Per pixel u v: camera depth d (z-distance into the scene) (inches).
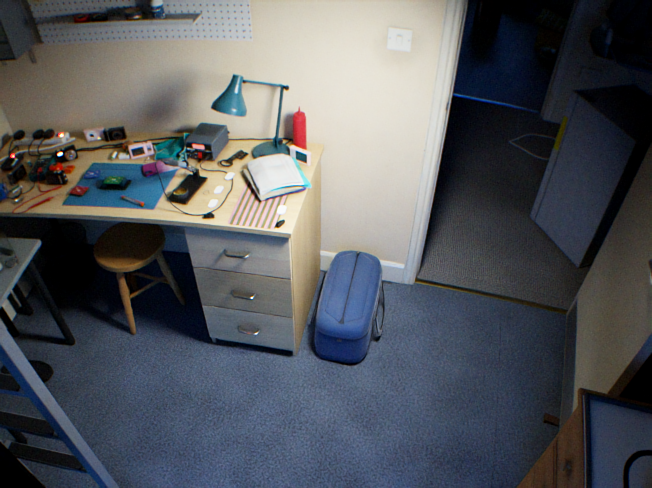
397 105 74.86
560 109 134.72
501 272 109.85
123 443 93.02
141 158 82.50
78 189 78.72
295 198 76.51
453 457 91.11
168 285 108.86
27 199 79.20
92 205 77.22
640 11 101.14
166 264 96.28
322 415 94.89
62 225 103.91
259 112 80.74
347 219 97.57
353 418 94.56
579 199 100.53
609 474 55.66
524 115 139.80
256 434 93.43
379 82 72.02
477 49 160.28
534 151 131.04
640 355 63.98
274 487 89.17
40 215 77.78
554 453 69.00
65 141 85.58
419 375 98.33
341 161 86.49
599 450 56.95
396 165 84.82
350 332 91.82
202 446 92.57
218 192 77.46
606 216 97.33
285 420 94.54
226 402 96.28
